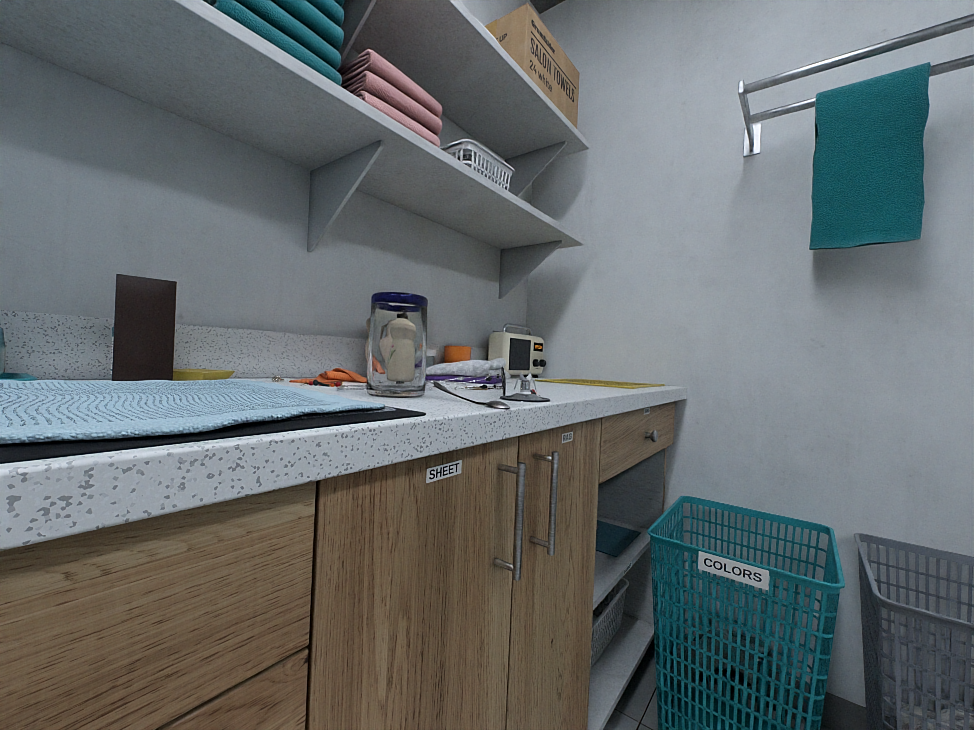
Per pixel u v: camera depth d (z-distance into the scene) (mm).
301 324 953
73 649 233
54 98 630
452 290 1359
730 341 1278
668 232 1396
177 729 275
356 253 1063
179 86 666
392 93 845
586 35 1596
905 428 1042
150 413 304
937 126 1022
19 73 601
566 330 1614
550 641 701
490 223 1270
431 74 1110
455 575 496
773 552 1158
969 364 980
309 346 952
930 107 1030
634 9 1486
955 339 995
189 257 775
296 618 338
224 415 301
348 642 379
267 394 469
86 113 658
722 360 1290
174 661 272
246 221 852
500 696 584
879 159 976
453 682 500
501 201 1090
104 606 243
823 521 1133
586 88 1590
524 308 1714
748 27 1271
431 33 969
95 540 239
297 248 940
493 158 1094
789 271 1193
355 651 385
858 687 1082
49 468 201
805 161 1178
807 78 1180
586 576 814
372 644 401
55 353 628
